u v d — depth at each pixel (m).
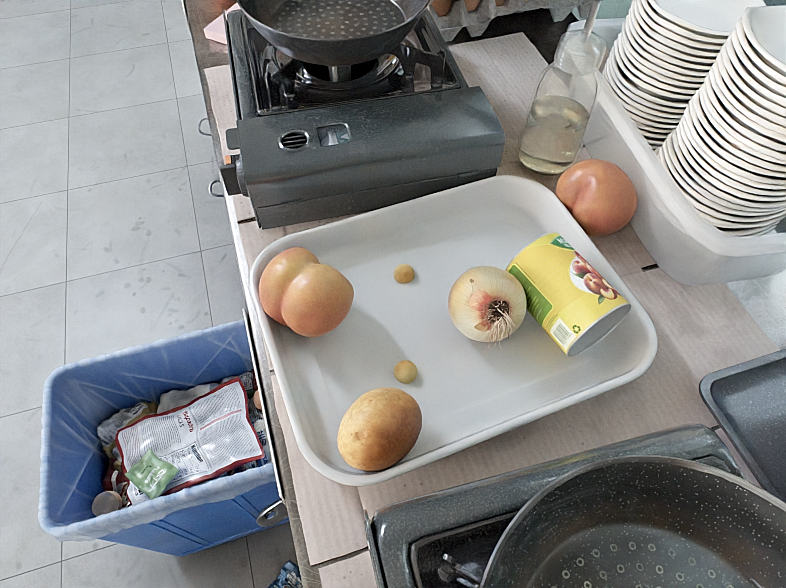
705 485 0.323
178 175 1.875
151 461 0.937
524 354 0.541
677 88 0.616
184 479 0.936
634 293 0.592
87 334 1.519
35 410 1.392
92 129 2.002
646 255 0.622
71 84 2.150
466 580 0.360
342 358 0.535
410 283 0.587
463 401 0.512
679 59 0.595
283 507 0.773
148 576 1.184
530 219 0.640
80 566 1.193
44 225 1.740
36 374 1.448
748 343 0.559
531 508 0.305
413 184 0.618
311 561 0.439
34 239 1.707
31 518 1.247
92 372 0.947
